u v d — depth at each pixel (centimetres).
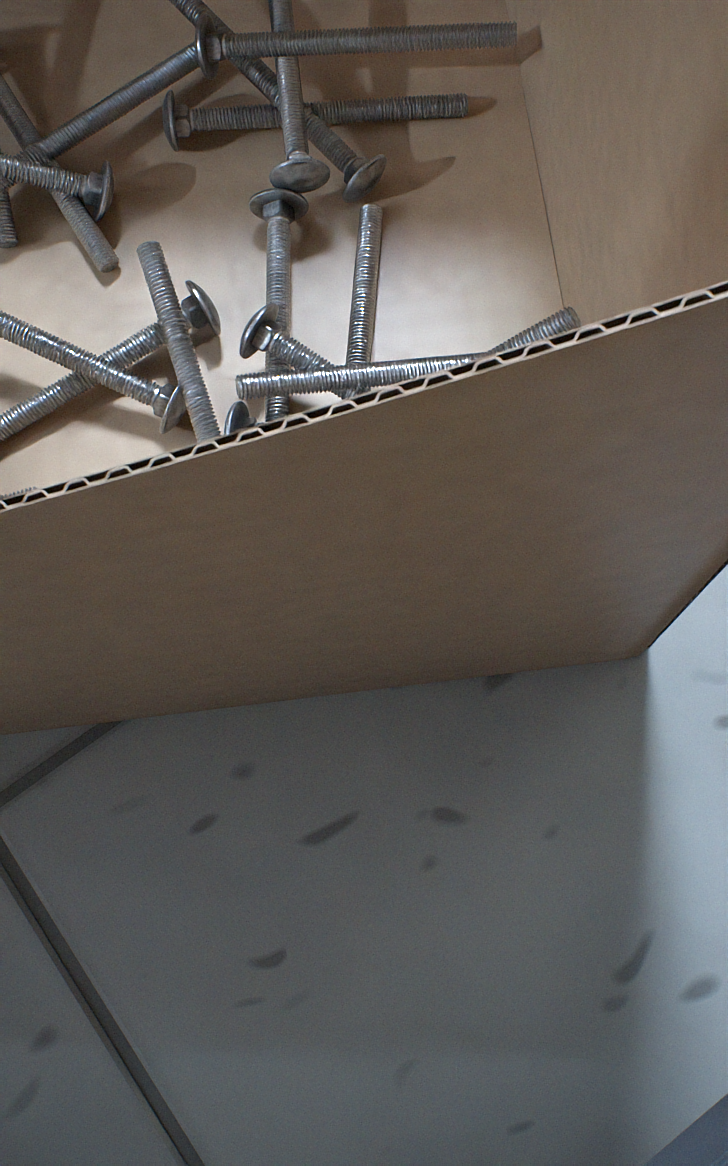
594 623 29.6
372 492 17.5
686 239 24.4
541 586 25.0
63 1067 32.0
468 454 16.7
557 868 33.3
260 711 34.6
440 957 32.6
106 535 17.4
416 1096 31.7
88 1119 31.6
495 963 32.6
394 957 32.7
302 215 38.5
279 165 36.4
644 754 34.2
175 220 39.1
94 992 32.7
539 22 36.4
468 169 39.5
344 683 33.0
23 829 33.8
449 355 35.4
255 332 35.3
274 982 32.5
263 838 33.6
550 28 35.0
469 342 37.7
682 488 20.0
